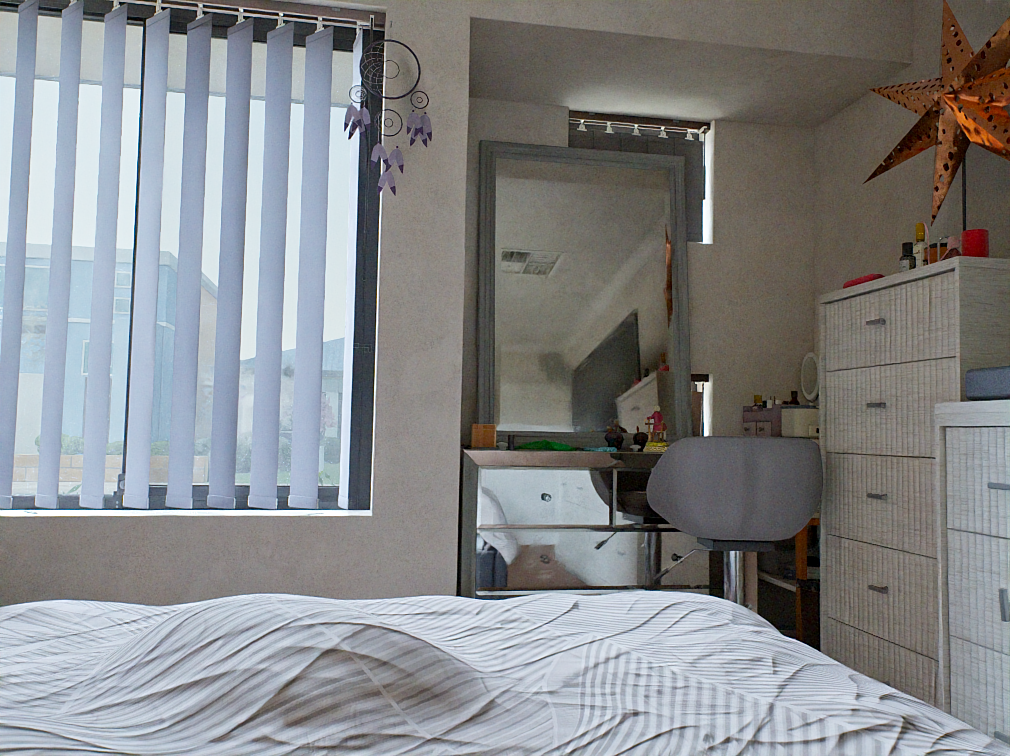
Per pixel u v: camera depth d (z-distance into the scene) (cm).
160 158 242.0
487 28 266.0
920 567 208.5
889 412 222.0
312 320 249.3
